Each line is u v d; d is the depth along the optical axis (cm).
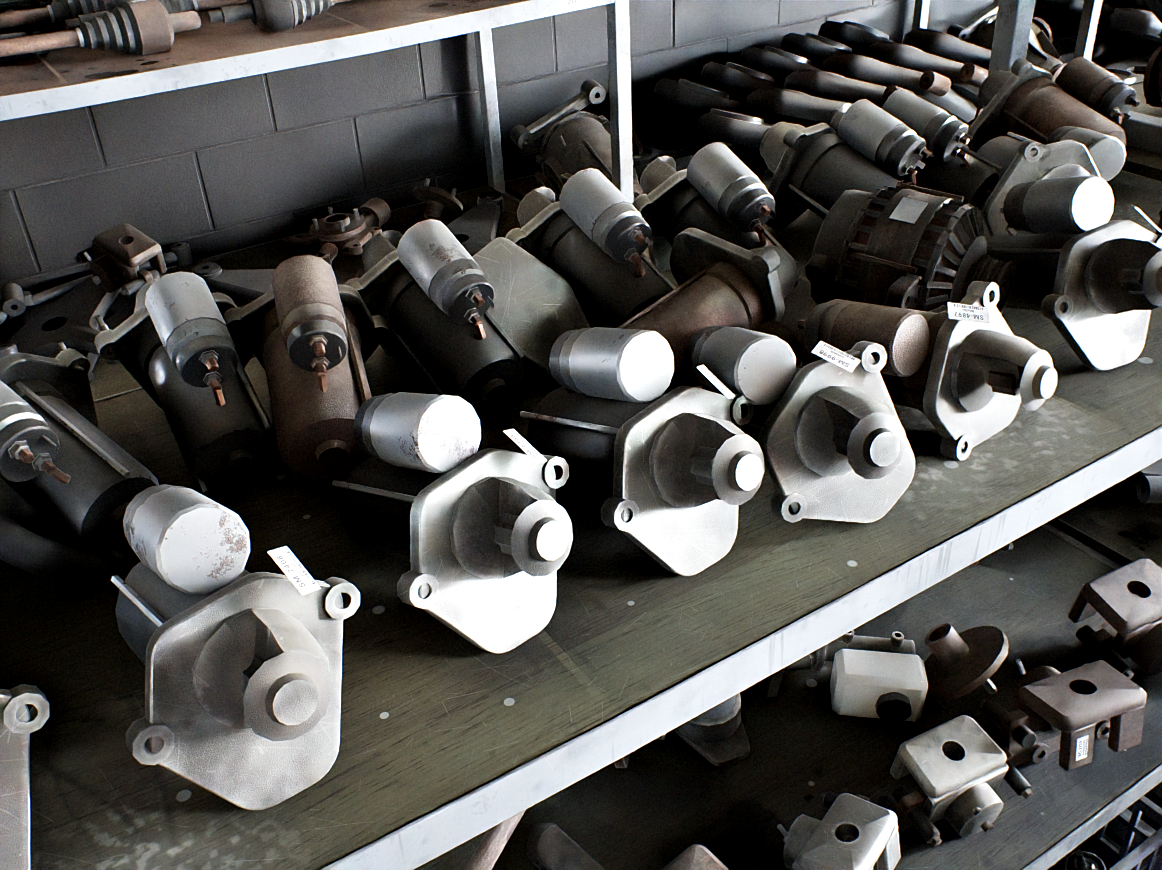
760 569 79.1
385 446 72.3
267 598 60.6
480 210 274.0
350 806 62.6
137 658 73.6
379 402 74.4
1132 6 362.1
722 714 136.5
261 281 243.5
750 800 131.0
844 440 76.2
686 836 127.2
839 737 138.6
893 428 74.7
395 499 73.6
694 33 319.4
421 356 97.9
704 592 77.3
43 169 240.2
